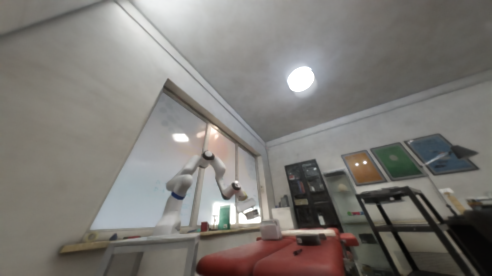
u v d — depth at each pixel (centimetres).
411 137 271.0
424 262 184.4
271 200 333.7
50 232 68.5
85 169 85.9
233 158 281.3
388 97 312.8
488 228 76.2
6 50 75.4
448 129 249.8
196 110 224.5
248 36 197.9
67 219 74.0
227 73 244.7
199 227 158.6
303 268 48.0
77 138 87.4
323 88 282.7
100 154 94.3
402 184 246.0
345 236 116.3
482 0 176.3
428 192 226.2
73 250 70.5
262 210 306.0
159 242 66.5
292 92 287.7
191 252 67.0
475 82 260.2
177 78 188.4
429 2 175.5
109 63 119.1
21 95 74.7
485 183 202.6
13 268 58.3
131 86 129.0
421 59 239.7
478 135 228.2
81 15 112.9
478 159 216.4
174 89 188.4
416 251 191.6
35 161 71.6
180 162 168.8
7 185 63.2
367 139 308.4
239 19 181.0
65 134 83.6
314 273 45.4
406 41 213.6
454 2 176.7
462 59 243.2
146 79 145.6
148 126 149.2
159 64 168.6
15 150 67.8
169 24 182.0
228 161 261.6
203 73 242.6
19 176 66.4
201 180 184.4
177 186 94.7
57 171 76.5
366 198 180.8
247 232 207.9
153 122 155.8
